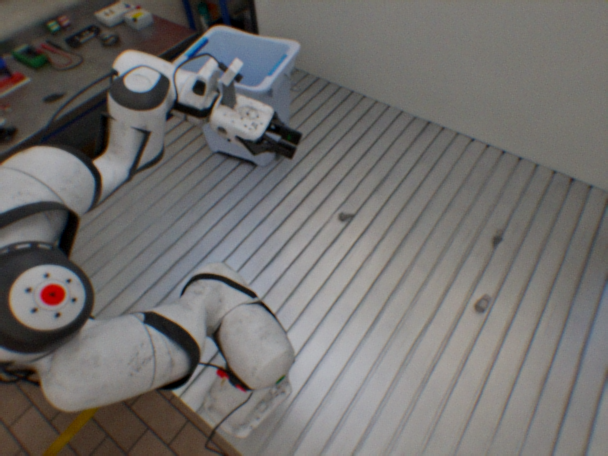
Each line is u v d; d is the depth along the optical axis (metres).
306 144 1.431
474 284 1.092
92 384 0.450
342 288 1.085
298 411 0.904
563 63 1.081
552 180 1.291
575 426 0.868
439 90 1.368
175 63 1.170
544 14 1.029
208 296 0.624
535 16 1.045
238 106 0.742
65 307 0.399
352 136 1.448
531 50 1.107
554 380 0.926
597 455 0.834
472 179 1.305
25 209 0.443
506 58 1.162
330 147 1.418
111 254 1.177
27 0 1.802
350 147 1.416
